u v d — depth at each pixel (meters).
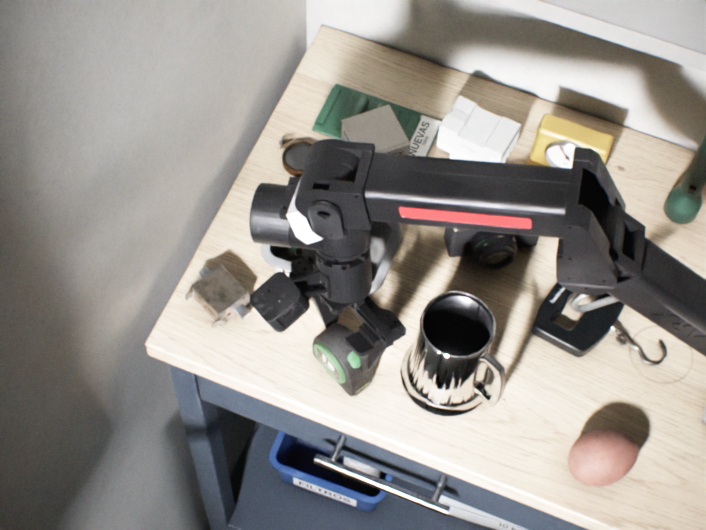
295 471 1.912
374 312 1.231
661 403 1.344
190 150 1.349
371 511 1.976
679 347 1.379
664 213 1.468
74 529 1.431
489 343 1.235
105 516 1.532
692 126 1.487
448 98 1.543
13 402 1.126
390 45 1.584
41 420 1.208
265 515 1.978
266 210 1.180
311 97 1.537
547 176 1.073
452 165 1.095
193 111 1.314
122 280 1.288
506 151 1.448
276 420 1.463
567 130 1.423
